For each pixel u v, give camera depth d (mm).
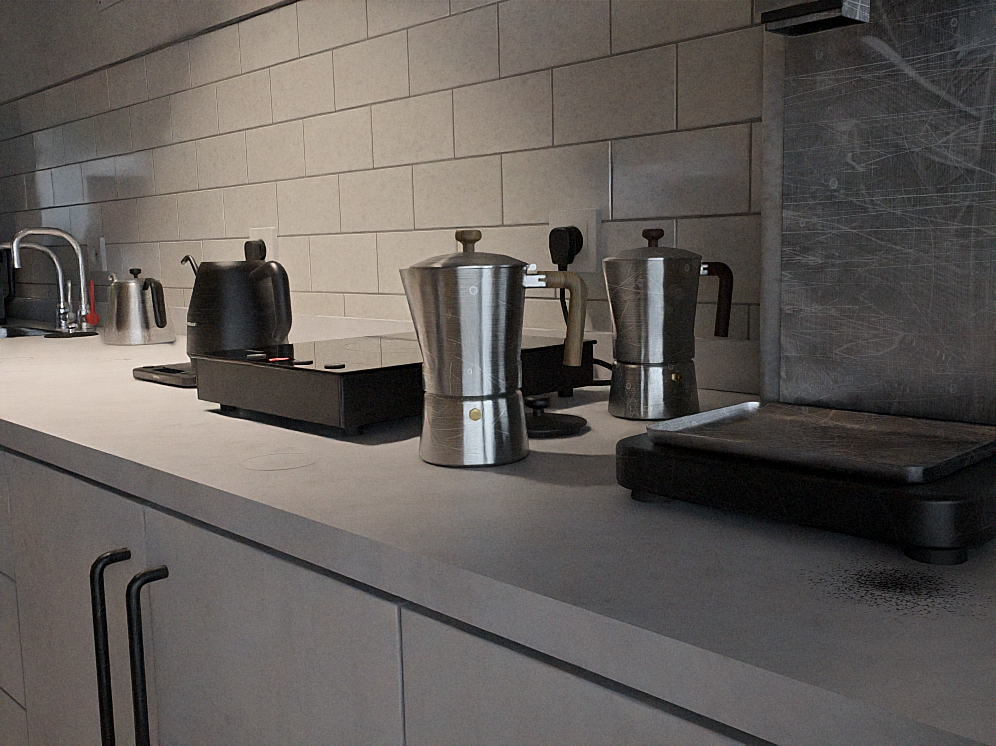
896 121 662
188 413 1075
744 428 694
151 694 855
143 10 2130
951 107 636
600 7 1235
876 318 686
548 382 1077
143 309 1916
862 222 686
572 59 1277
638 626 445
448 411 774
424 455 793
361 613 606
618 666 456
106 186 2370
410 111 1523
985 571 509
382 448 858
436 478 741
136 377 1374
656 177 1200
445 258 767
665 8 1165
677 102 1168
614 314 972
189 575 777
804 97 707
